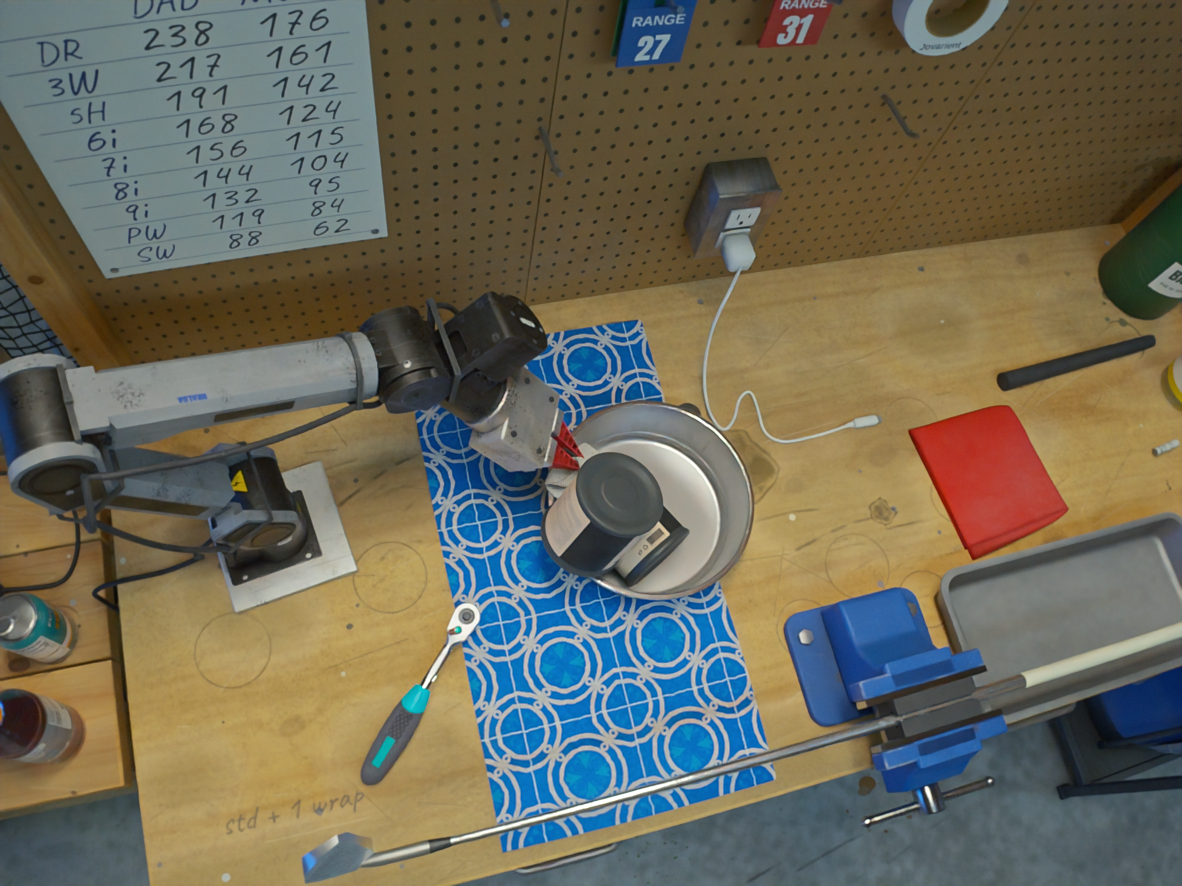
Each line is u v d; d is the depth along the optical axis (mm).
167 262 886
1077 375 1251
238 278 948
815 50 845
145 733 916
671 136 915
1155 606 1131
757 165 976
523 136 859
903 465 1158
